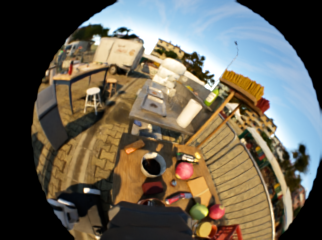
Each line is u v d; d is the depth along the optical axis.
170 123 0.652
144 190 0.267
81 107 0.913
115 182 0.242
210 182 0.519
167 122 0.638
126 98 2.003
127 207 0.066
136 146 0.406
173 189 0.363
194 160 0.526
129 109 1.782
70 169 0.368
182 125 0.700
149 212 0.070
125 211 0.058
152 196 0.288
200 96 0.821
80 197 0.245
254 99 0.292
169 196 0.326
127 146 0.374
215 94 0.576
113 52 1.879
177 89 1.409
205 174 0.553
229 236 0.123
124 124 1.418
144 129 1.365
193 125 0.826
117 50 1.895
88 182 0.489
